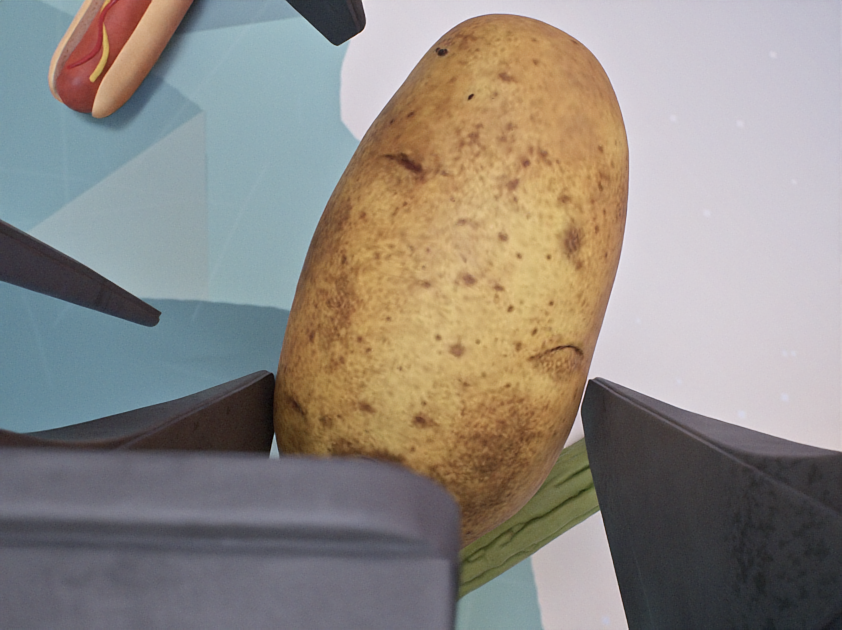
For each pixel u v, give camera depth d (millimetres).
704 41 401
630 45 399
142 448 86
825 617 63
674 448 99
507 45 123
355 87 388
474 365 121
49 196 369
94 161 373
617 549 127
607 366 361
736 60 400
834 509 63
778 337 367
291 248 367
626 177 132
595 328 133
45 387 348
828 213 382
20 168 371
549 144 120
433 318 119
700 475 90
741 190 383
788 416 359
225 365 354
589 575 339
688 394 359
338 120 383
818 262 376
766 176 386
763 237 378
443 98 124
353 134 382
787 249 377
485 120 120
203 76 386
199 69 386
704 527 89
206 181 373
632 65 396
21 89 380
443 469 126
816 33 405
